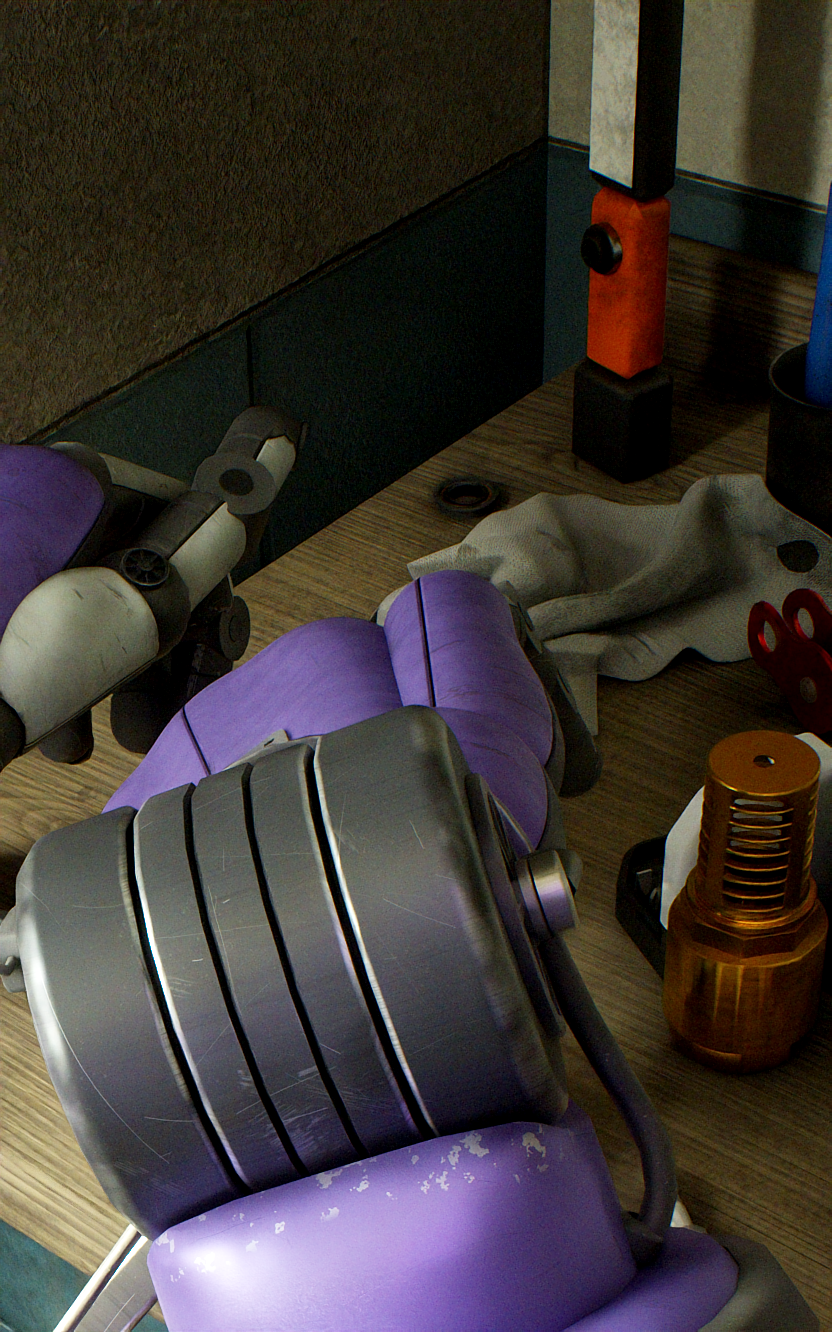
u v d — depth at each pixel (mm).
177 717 703
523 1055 435
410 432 1436
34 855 466
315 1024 434
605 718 1177
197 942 438
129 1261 549
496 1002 428
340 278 1333
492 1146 442
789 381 1216
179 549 871
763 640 1171
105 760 1199
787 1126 971
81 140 1159
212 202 1239
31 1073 1045
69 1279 1127
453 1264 437
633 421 1296
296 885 434
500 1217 439
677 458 1338
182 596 865
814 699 1134
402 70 1295
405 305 1382
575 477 1336
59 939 449
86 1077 444
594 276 1270
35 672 827
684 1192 952
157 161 1199
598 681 1199
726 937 953
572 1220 446
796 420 1178
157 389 1270
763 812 915
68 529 847
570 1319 444
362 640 663
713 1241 477
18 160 1137
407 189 1340
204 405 1301
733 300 1354
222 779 462
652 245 1241
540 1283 441
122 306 1226
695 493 1229
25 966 452
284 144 1257
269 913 436
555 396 1402
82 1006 444
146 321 1243
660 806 1124
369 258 1342
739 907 947
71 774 1194
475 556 1195
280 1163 450
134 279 1224
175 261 1239
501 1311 438
